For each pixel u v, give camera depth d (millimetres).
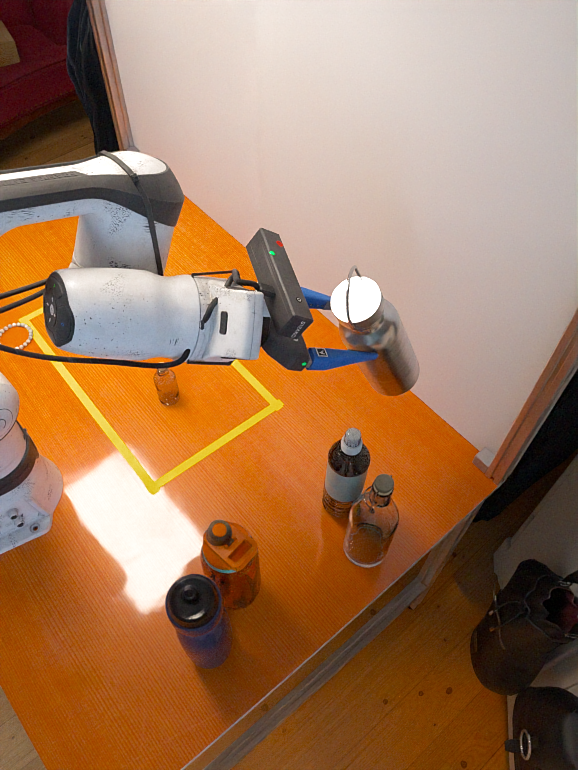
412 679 1589
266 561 992
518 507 1869
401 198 920
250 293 574
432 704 1554
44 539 1008
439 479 1078
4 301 1310
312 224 1144
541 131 682
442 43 720
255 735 1328
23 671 890
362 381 1197
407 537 1016
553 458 1607
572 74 619
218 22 1035
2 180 527
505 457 1019
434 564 1411
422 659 1617
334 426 1138
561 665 1223
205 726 853
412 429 1136
